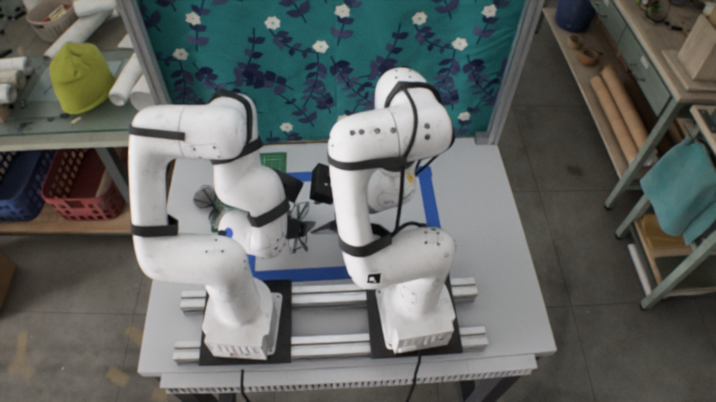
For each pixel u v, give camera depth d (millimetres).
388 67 1128
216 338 870
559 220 2227
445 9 1020
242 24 1013
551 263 2094
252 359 924
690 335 1884
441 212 1183
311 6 997
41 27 1707
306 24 1031
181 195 1210
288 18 1015
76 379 1781
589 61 2560
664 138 2177
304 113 1239
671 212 1610
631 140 2162
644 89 1901
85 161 2163
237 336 873
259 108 1208
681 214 1566
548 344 987
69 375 1789
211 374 953
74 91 1419
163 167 738
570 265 2088
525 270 1090
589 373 1806
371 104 1218
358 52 1092
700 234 1552
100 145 1497
